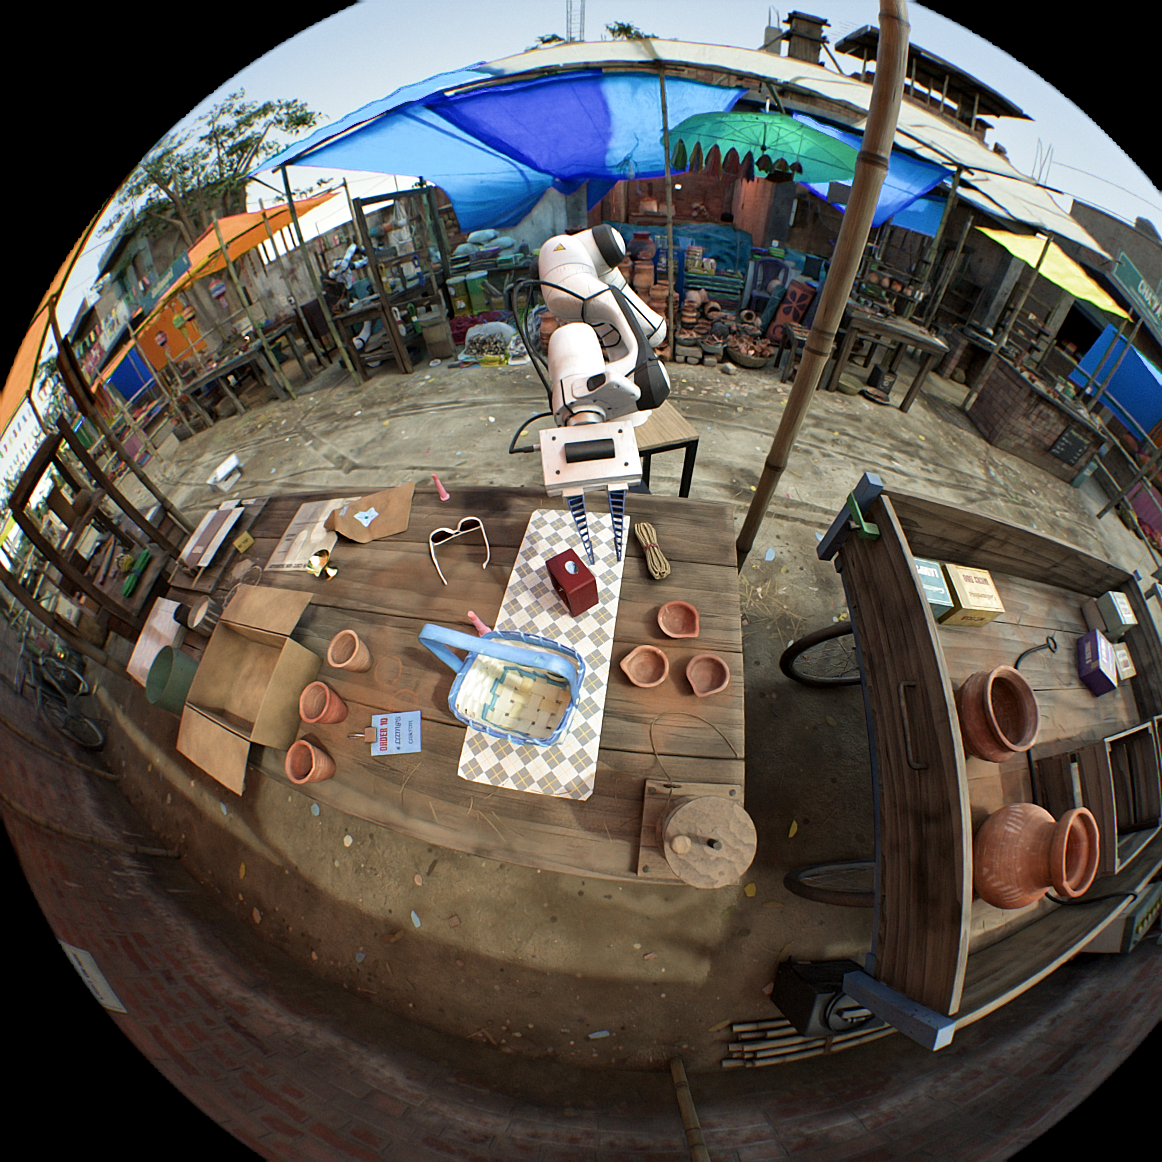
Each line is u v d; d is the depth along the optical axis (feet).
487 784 1.705
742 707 1.956
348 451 7.284
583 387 1.431
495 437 7.268
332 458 7.188
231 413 9.833
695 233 12.250
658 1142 1.023
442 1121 0.860
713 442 7.270
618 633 2.170
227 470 6.686
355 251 6.659
